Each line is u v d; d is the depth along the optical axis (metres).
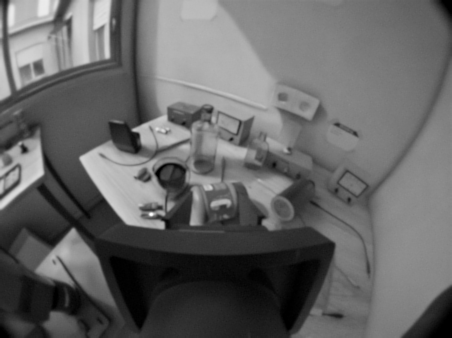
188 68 0.684
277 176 0.475
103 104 0.830
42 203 0.604
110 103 0.875
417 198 0.211
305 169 0.436
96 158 0.410
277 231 0.063
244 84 0.591
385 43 0.208
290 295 0.061
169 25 0.581
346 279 0.227
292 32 0.377
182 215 0.101
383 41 0.209
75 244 0.202
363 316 0.140
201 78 0.681
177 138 0.552
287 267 0.060
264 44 0.454
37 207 0.566
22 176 0.237
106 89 0.793
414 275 0.105
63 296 0.094
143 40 0.714
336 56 0.344
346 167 0.388
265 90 0.559
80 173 0.868
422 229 0.151
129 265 0.058
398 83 0.247
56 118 0.566
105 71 0.715
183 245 0.050
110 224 1.001
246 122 0.513
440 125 0.144
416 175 0.241
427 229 0.133
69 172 0.777
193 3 0.457
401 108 0.277
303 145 0.590
